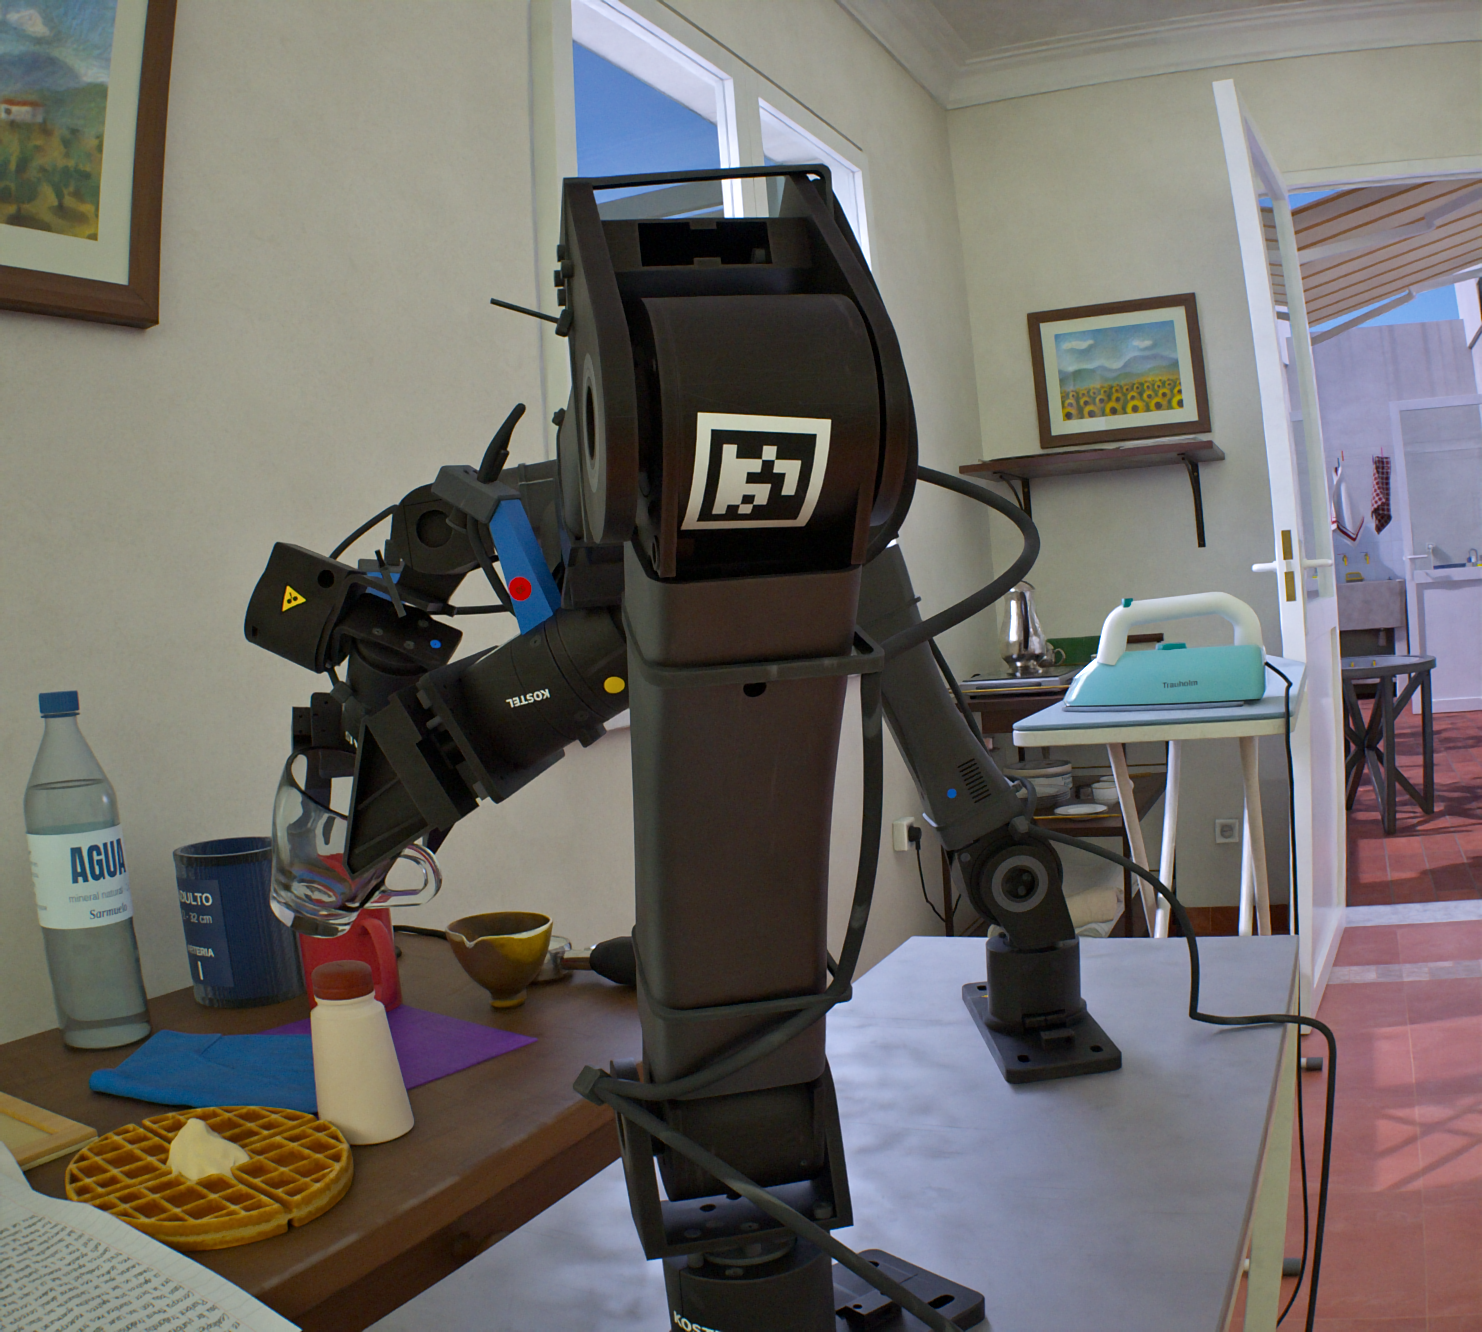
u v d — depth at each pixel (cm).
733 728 36.1
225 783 115.8
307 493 128.9
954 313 353.2
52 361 98.8
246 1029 92.8
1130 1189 56.7
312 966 95.8
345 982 70.9
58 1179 61.4
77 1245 51.7
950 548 331.5
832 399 31.4
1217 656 154.6
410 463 144.6
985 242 364.1
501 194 162.8
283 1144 65.8
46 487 98.2
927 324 328.9
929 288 333.5
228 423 118.8
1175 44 330.4
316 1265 54.8
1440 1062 220.0
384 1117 70.6
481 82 159.0
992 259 363.5
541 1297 50.7
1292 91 321.0
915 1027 86.0
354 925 95.8
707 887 38.8
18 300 92.8
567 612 62.6
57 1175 61.9
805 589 34.0
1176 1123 63.8
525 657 62.4
